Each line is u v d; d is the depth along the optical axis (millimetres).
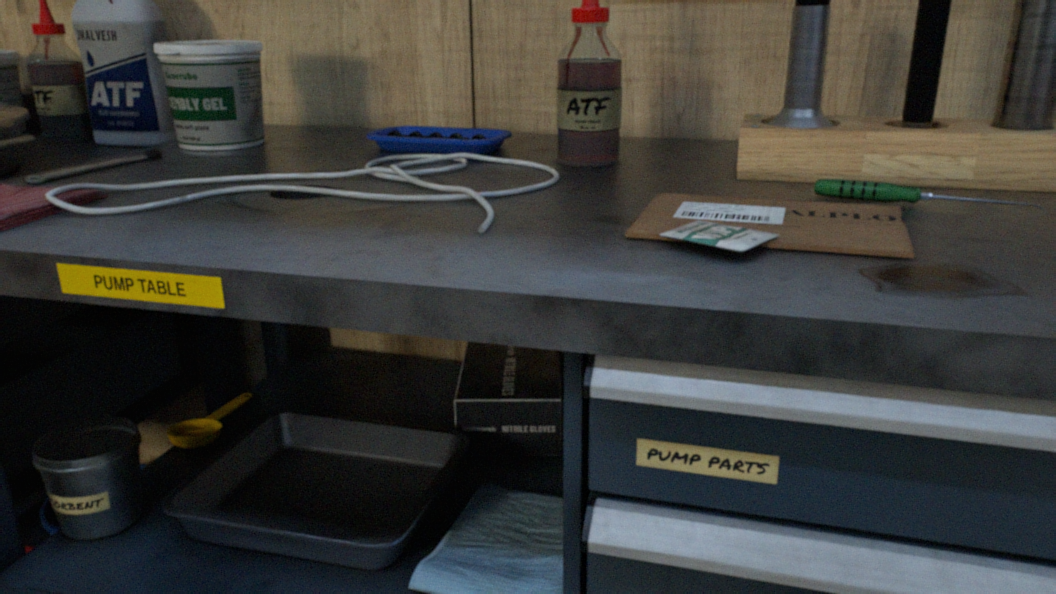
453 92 1045
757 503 502
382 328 506
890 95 914
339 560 720
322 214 651
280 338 1139
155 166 840
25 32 1184
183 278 533
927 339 422
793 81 747
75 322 1208
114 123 1061
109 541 767
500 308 480
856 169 725
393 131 918
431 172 788
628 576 543
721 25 937
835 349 436
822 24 727
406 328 502
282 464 884
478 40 1015
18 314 922
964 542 475
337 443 899
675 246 559
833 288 476
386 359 1140
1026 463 452
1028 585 460
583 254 544
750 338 446
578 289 479
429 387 1057
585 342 473
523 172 798
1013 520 464
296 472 868
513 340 485
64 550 756
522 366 953
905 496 476
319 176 773
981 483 462
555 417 880
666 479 513
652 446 508
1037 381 414
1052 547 463
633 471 518
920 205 657
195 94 896
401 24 1035
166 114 1065
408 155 864
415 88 1056
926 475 468
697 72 959
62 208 669
